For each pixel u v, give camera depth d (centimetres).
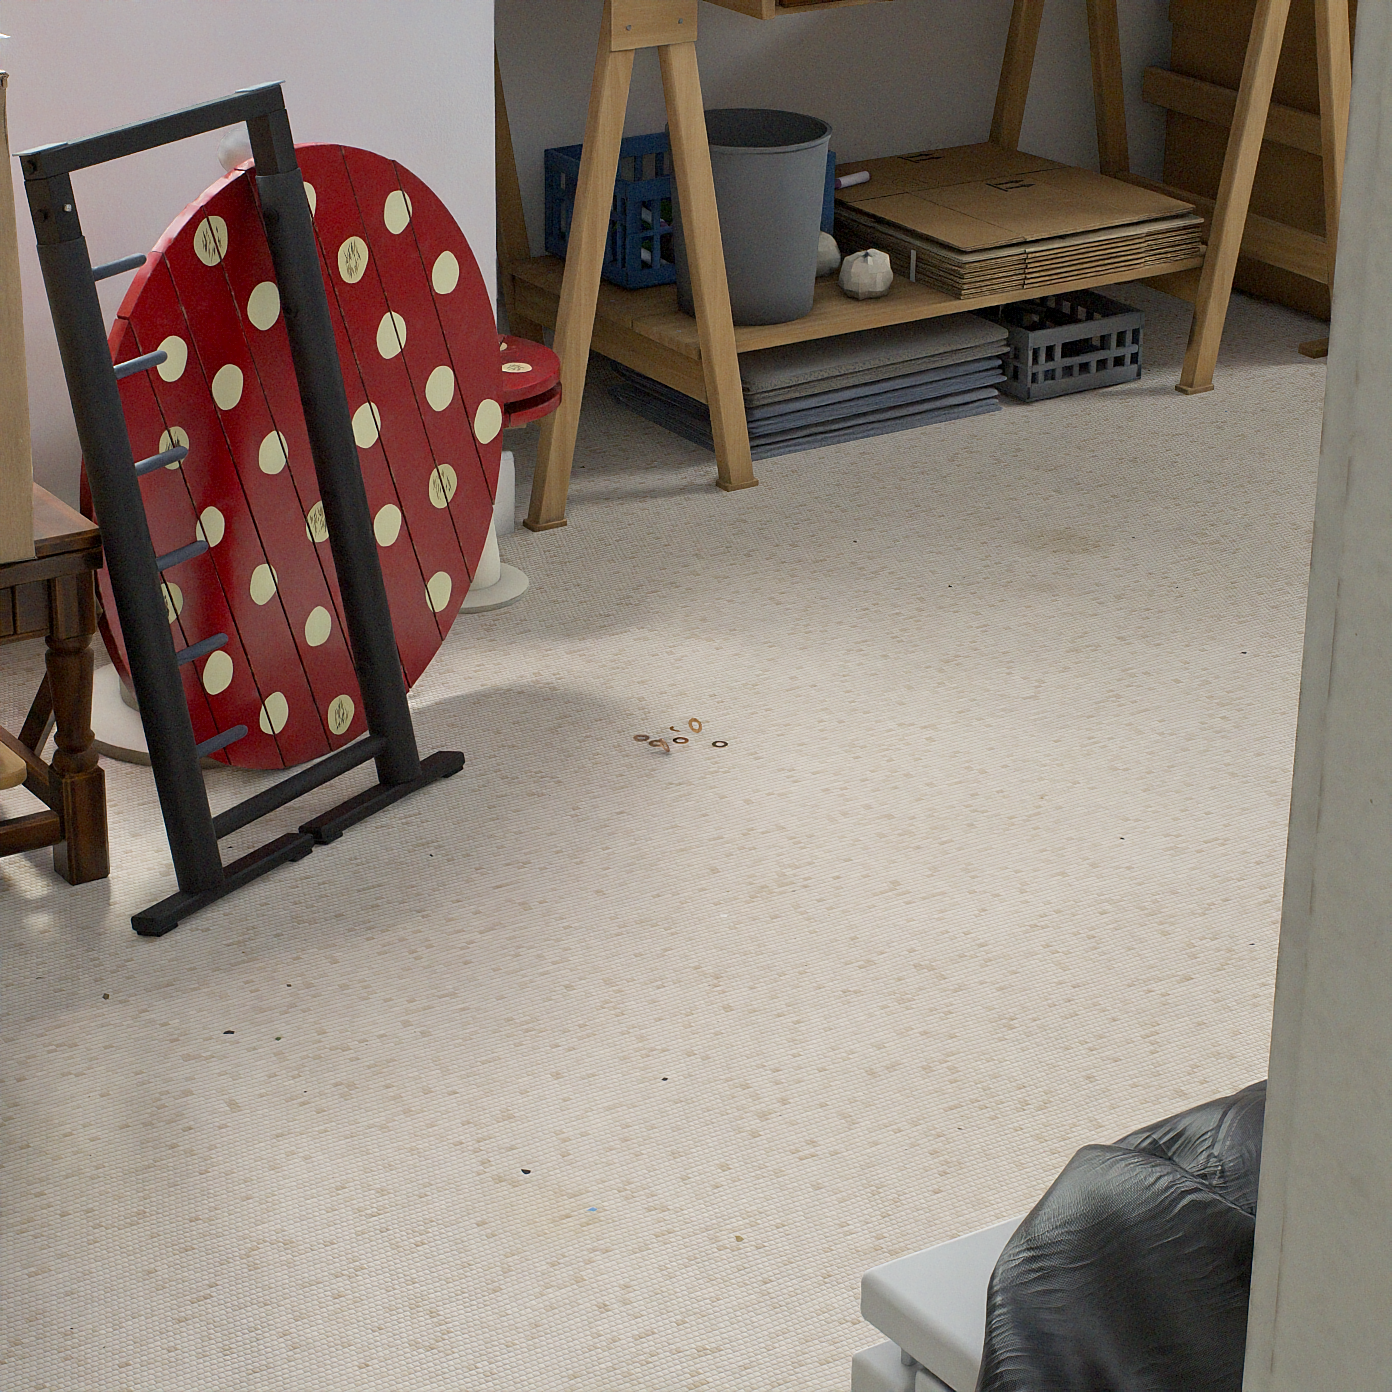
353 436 412.9
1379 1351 72.3
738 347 523.5
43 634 390.4
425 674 460.3
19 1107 355.5
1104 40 613.5
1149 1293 158.0
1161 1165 162.1
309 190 415.0
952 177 580.7
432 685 457.0
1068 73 625.3
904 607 484.5
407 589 443.5
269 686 424.9
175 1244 332.3
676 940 391.3
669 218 552.5
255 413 414.2
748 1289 326.5
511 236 559.7
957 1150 350.2
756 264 525.8
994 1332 158.7
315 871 406.1
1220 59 614.2
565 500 510.7
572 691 455.8
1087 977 384.6
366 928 393.0
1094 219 557.5
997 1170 346.7
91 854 401.4
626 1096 359.1
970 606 485.2
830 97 598.4
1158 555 504.4
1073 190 573.7
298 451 421.7
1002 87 606.8
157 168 461.5
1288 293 611.8
